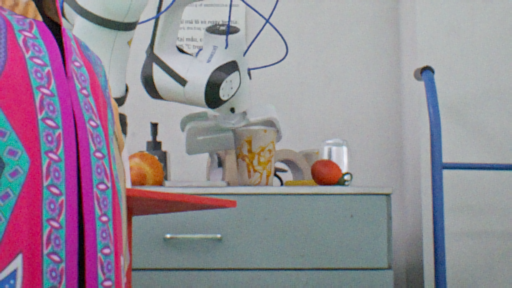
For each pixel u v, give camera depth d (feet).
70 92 4.706
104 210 4.743
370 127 11.570
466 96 10.836
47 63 4.666
